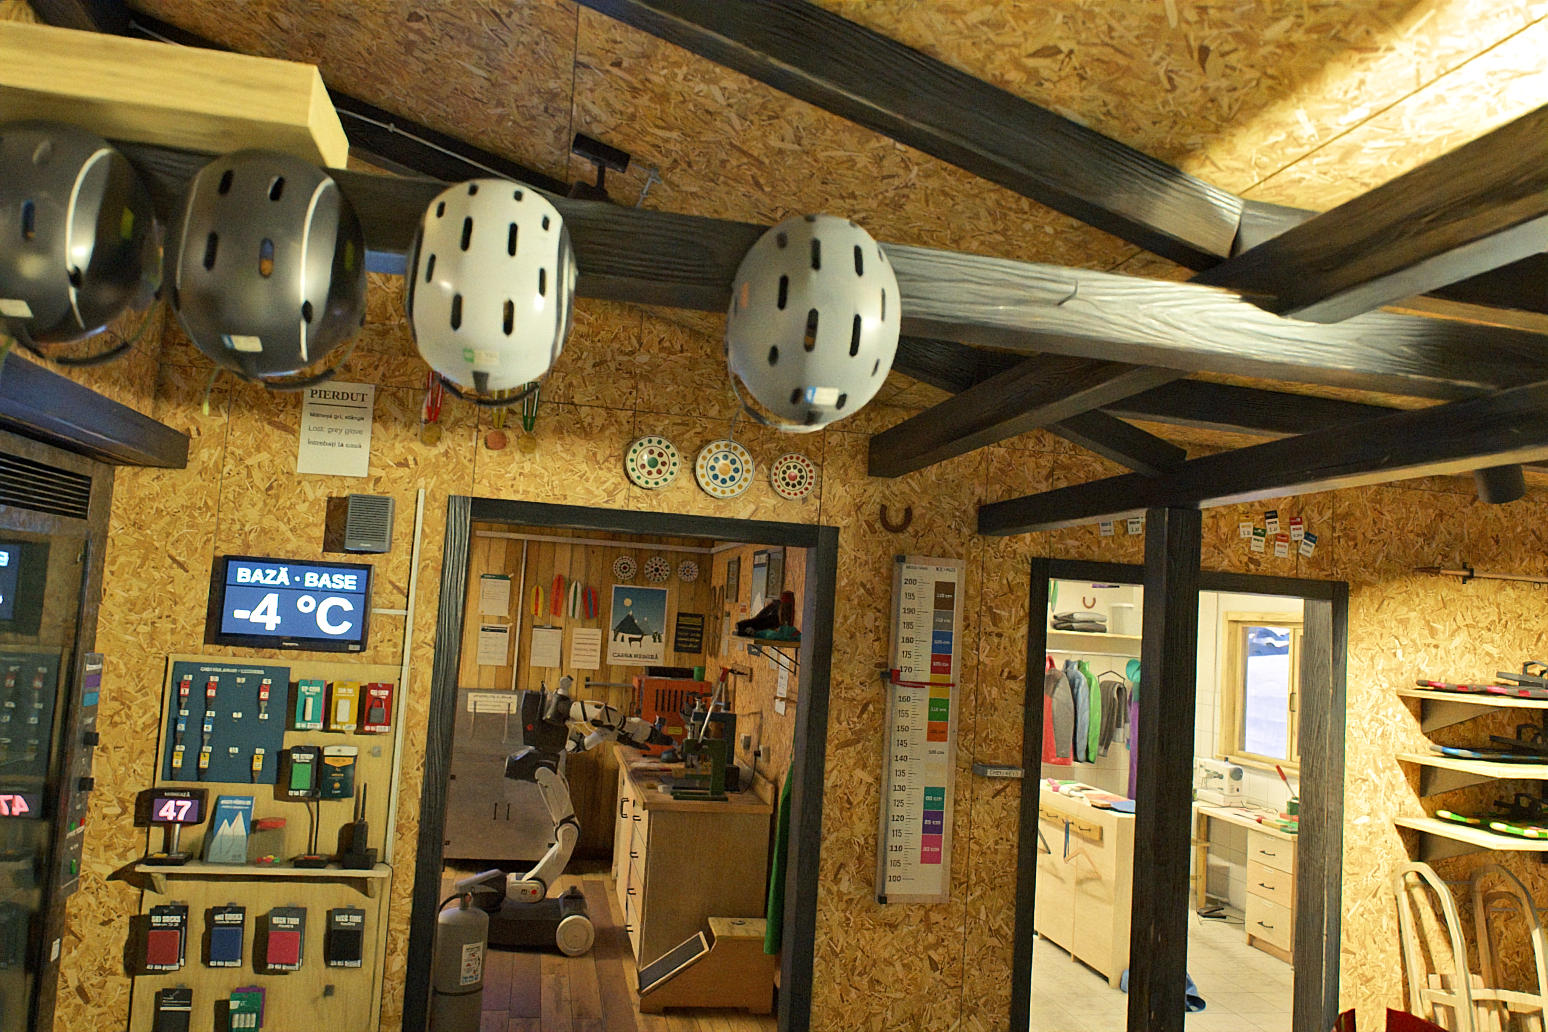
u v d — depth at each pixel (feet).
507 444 11.657
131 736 10.730
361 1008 10.923
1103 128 5.921
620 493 11.859
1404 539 13.788
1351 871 13.305
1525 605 14.083
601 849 26.364
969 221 7.488
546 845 24.503
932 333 5.396
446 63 7.754
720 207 8.644
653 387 12.016
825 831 12.045
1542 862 13.835
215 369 4.671
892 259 5.112
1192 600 8.778
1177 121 5.645
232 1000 10.469
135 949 10.602
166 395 11.016
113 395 9.916
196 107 4.171
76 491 9.894
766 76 5.780
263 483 11.142
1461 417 5.988
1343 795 13.326
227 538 11.037
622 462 11.887
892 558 12.422
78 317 4.132
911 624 12.350
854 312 4.421
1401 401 10.399
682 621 27.164
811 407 4.606
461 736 25.824
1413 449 6.308
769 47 5.621
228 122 4.265
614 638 26.795
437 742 11.277
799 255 4.458
